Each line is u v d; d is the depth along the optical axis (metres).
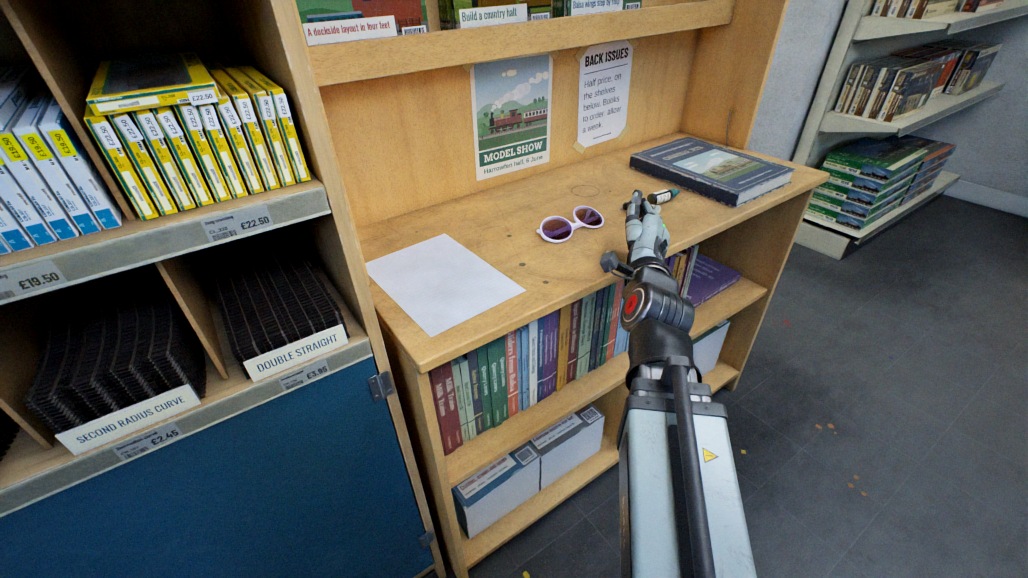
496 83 0.945
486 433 0.944
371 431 0.724
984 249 2.251
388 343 0.732
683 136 1.326
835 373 1.627
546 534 1.203
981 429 1.427
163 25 0.621
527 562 1.149
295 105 0.465
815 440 1.410
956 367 1.636
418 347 0.640
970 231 2.392
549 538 1.195
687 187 1.030
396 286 0.758
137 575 0.604
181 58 0.518
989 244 2.286
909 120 1.905
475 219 0.944
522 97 0.997
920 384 1.577
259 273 0.674
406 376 0.710
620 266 0.607
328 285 0.732
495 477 1.057
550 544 1.183
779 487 1.291
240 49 0.626
